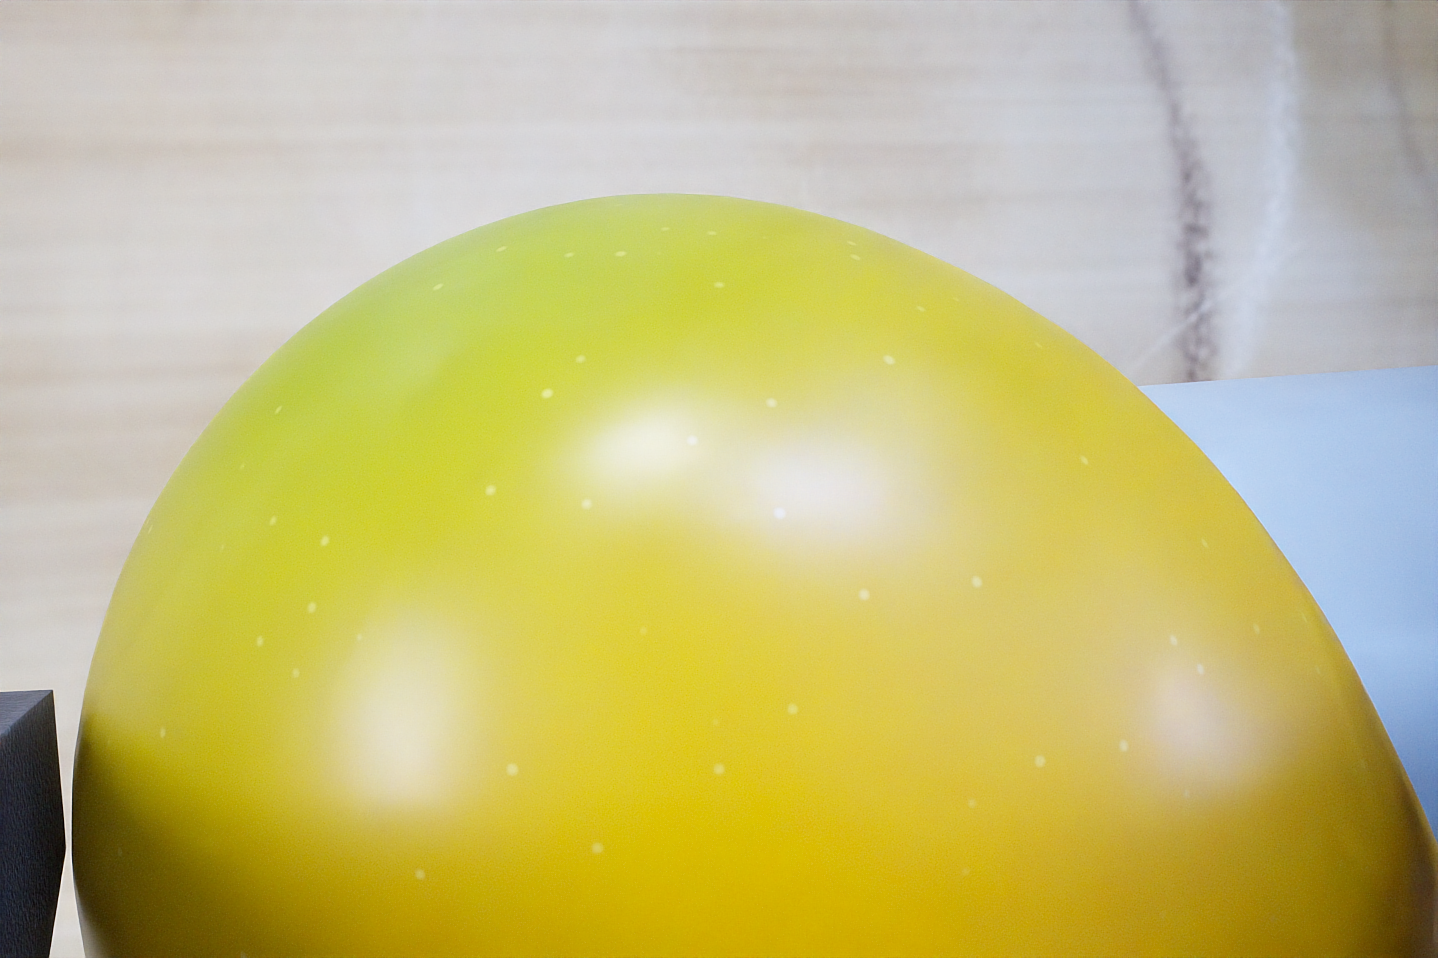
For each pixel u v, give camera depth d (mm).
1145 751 130
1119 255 473
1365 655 328
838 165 448
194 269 405
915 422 130
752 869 126
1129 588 132
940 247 458
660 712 125
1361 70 489
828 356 131
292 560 134
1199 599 135
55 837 158
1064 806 128
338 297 415
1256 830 134
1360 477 337
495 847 127
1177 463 140
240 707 135
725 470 127
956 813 126
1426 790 341
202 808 137
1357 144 491
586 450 128
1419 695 333
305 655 132
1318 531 329
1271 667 137
